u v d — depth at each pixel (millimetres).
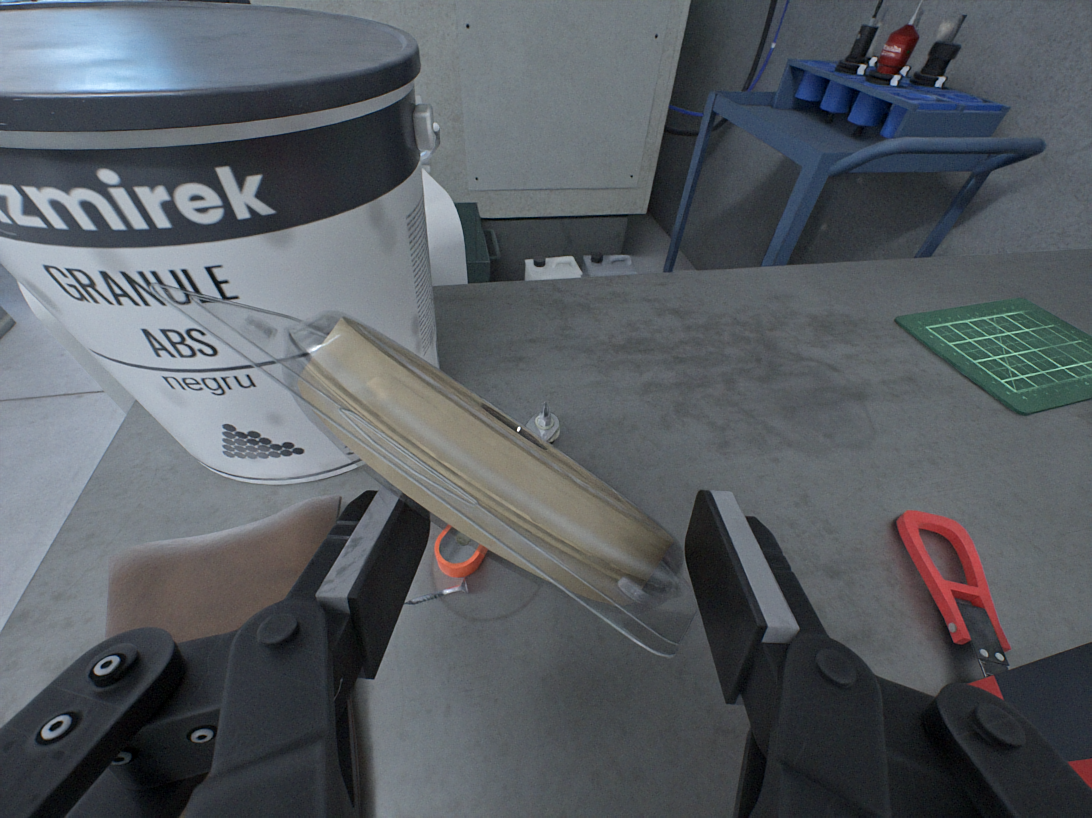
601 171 1604
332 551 85
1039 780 54
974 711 60
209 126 137
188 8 237
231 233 160
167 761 62
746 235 1802
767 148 1634
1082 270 544
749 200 1761
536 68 1346
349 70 157
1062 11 841
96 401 1392
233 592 209
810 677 64
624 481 287
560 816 176
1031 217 919
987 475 310
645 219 2577
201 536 236
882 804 51
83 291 165
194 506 256
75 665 59
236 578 215
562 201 1656
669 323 411
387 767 183
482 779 182
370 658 80
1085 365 402
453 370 348
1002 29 932
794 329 417
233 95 134
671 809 179
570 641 220
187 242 156
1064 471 317
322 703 57
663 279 464
